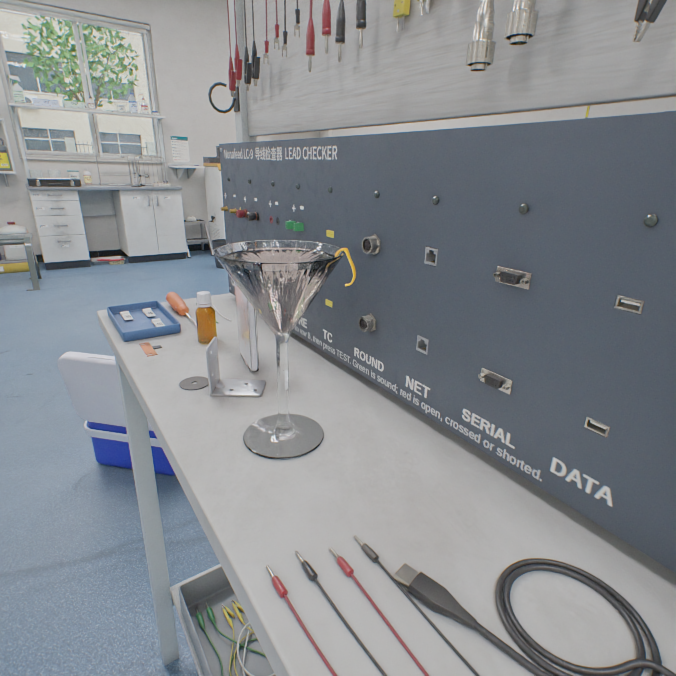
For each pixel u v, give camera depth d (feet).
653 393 0.939
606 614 0.919
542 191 1.058
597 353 1.018
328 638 0.856
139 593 4.173
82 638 3.788
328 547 1.055
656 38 0.987
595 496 1.084
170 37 17.341
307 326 2.142
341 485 1.258
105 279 14.980
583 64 1.113
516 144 1.091
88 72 16.429
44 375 8.285
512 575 0.981
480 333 1.283
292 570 0.994
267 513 1.152
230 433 1.488
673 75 0.973
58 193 15.346
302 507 1.175
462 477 1.303
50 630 3.850
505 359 1.227
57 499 5.296
